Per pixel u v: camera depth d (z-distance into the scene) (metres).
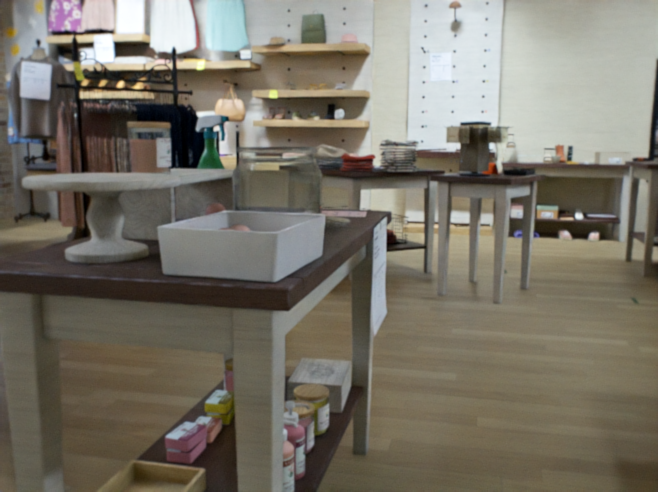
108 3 7.228
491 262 5.190
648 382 2.623
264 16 7.121
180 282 0.962
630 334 3.276
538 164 6.300
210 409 1.686
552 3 6.534
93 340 1.078
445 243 4.004
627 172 6.167
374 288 1.682
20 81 5.315
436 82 6.825
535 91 6.698
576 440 2.109
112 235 1.143
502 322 3.475
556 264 5.127
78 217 4.557
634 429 2.193
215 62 6.943
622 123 6.563
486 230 6.641
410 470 1.909
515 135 6.809
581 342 3.139
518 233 6.530
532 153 6.799
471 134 3.852
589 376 2.685
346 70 7.014
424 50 6.691
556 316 3.602
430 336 3.216
